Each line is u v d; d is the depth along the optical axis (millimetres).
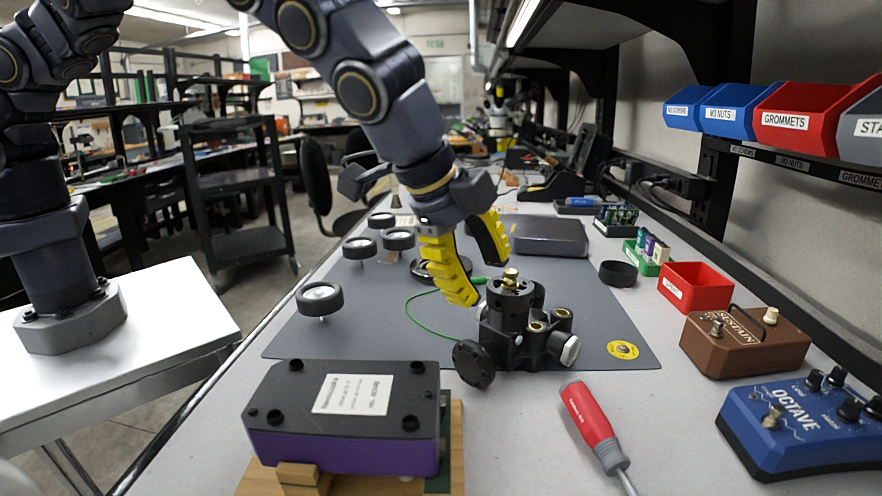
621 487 247
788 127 299
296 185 5094
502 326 355
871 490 207
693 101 562
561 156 1277
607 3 582
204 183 2241
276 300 2171
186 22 5175
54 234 381
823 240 500
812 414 230
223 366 392
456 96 12064
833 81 458
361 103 221
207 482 252
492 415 327
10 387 333
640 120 1271
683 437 283
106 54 2298
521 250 665
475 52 4346
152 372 402
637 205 969
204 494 241
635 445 282
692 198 682
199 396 344
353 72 211
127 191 2109
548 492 250
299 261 2732
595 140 1063
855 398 238
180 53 3130
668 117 562
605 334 433
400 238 634
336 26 197
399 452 222
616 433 297
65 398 330
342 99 227
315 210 1876
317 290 466
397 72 219
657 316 467
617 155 1060
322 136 7680
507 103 2137
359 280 590
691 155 942
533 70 1979
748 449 238
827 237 491
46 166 372
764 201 655
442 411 278
